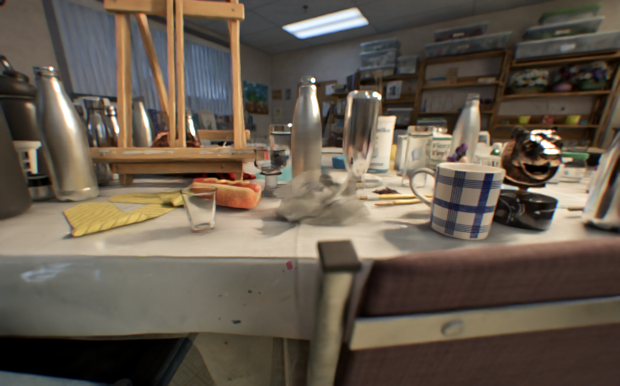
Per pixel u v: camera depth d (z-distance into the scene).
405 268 0.109
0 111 0.381
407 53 3.619
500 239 0.342
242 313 0.301
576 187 0.655
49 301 0.297
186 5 0.639
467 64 3.275
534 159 0.340
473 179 0.314
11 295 0.294
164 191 0.573
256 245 0.317
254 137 4.889
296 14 3.139
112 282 0.290
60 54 2.378
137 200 0.495
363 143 0.506
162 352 0.409
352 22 3.370
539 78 2.746
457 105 3.439
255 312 0.302
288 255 0.294
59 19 2.384
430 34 3.416
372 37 3.823
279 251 0.303
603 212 0.370
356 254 0.108
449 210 0.340
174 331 0.306
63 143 0.457
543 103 2.973
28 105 0.589
